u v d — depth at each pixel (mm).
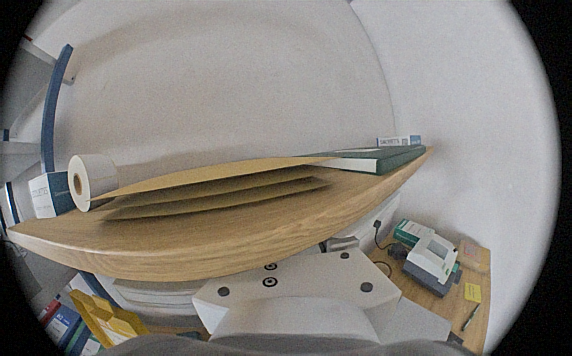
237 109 271
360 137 430
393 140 329
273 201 96
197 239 52
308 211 73
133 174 188
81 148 103
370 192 86
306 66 330
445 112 279
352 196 81
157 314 168
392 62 457
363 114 436
